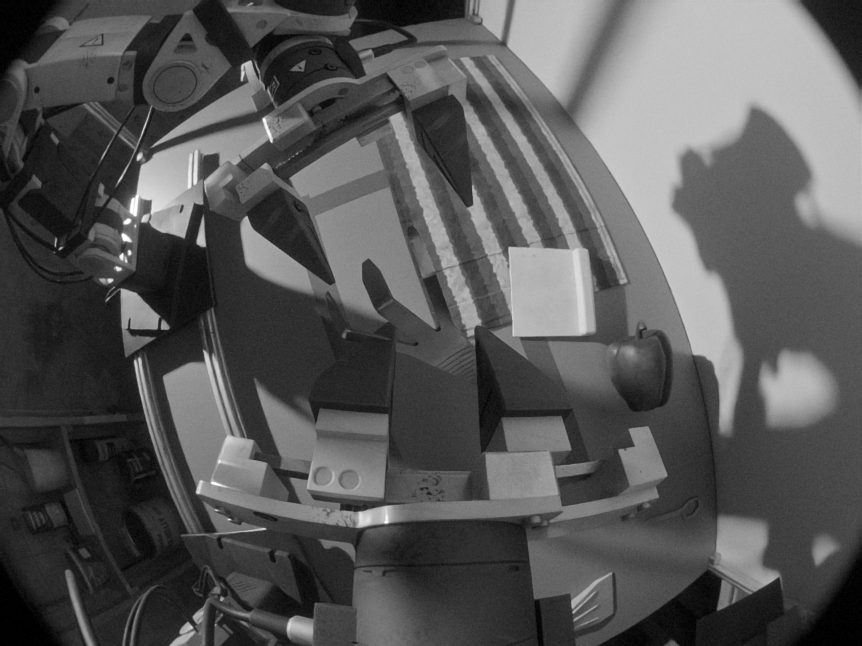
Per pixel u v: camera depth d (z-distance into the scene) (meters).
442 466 0.318
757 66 0.080
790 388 0.161
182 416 0.329
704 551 0.274
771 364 0.189
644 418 0.318
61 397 0.461
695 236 0.266
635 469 0.086
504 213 0.357
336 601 0.289
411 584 0.057
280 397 0.332
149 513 0.508
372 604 0.056
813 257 0.111
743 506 0.225
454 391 0.330
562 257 0.343
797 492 0.128
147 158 0.405
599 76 0.281
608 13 0.193
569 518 0.081
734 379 0.253
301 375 0.336
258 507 0.075
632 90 0.247
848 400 0.074
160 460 0.299
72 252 0.168
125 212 0.244
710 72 0.135
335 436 0.094
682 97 0.187
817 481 0.099
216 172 0.141
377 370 0.113
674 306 0.338
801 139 0.078
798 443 0.142
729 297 0.240
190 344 0.344
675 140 0.231
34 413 0.324
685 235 0.281
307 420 0.328
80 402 0.543
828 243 0.089
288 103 0.131
